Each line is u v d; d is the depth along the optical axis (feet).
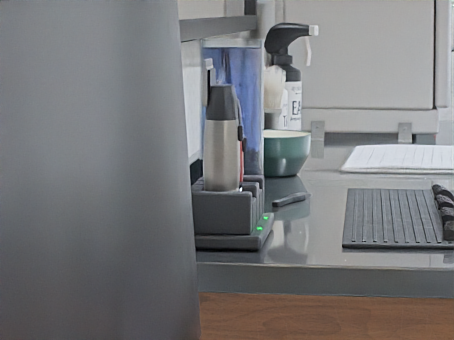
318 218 4.842
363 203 5.078
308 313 4.026
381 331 4.004
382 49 7.579
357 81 7.621
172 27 3.034
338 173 6.137
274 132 6.262
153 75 2.899
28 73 1.944
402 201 5.155
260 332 4.053
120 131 2.747
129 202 2.803
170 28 3.011
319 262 4.013
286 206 5.130
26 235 1.945
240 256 4.108
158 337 2.935
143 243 2.868
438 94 7.578
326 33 7.608
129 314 2.813
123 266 2.776
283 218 4.841
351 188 5.520
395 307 3.989
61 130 2.195
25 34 1.922
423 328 3.986
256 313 4.047
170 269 2.983
